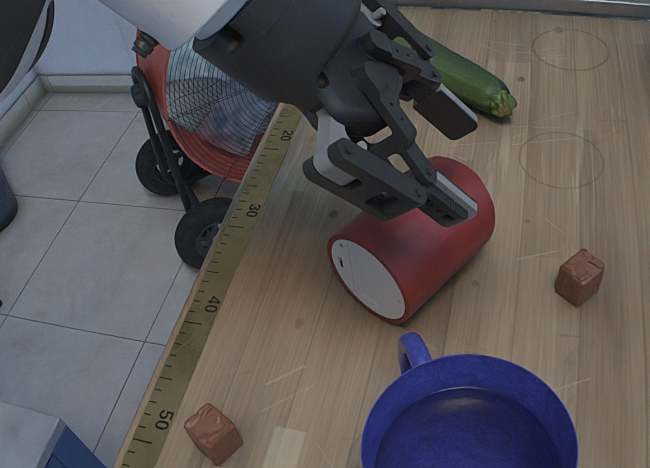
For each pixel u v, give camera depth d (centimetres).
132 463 42.4
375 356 45.8
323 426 42.7
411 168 33.5
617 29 69.4
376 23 37.2
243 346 47.8
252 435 42.9
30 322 172.9
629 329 44.2
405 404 32.1
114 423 148.8
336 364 45.8
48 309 175.3
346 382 44.7
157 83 149.0
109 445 145.0
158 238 188.0
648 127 57.9
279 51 29.1
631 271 47.5
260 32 28.4
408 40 38.2
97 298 175.7
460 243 44.9
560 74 64.8
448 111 39.4
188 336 49.0
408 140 32.7
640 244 49.0
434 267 43.8
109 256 185.8
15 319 174.3
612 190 53.2
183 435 43.4
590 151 56.7
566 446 28.2
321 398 44.1
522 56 67.6
